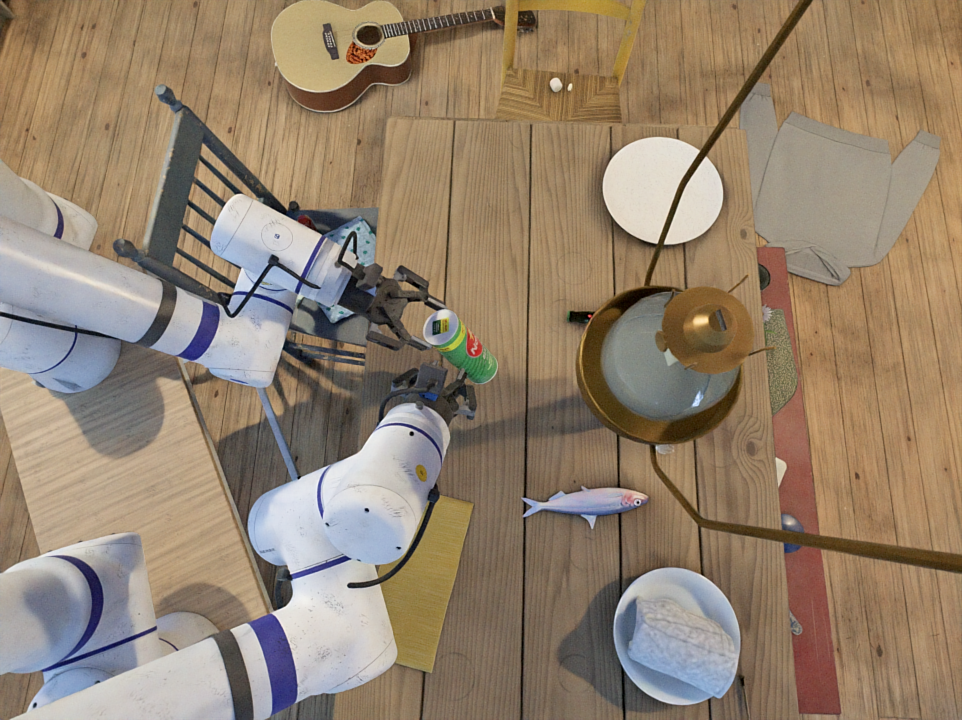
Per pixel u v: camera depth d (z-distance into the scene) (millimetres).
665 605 950
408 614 993
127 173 2060
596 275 1153
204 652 526
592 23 2215
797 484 1342
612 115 1595
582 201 1195
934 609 1689
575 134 1235
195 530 1109
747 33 2201
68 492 1128
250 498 1775
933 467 1791
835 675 1241
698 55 2177
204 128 1183
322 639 573
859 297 1932
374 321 836
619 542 1029
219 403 1850
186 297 763
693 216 1175
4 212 830
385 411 1086
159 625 1016
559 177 1209
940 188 2033
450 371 1105
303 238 772
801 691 1234
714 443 1069
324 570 606
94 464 1141
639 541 1026
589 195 1198
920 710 1624
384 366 1108
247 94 2141
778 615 995
